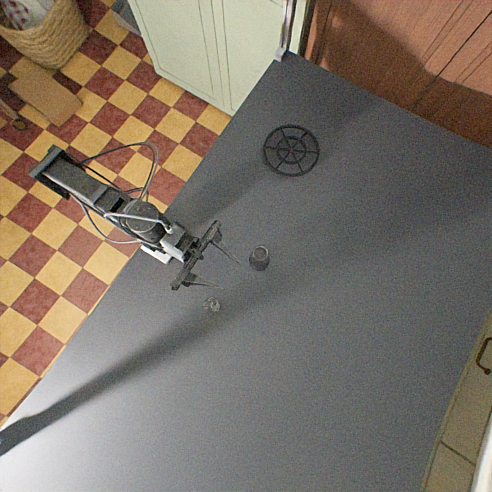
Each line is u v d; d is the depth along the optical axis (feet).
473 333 2.840
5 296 5.873
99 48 7.117
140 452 2.615
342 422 2.670
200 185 3.157
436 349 2.807
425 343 2.818
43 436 2.649
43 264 6.009
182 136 6.640
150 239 1.992
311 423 2.667
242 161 3.219
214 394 2.716
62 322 5.768
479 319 2.868
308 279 2.944
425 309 2.886
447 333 2.838
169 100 6.835
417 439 2.647
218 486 2.562
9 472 2.608
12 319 5.780
